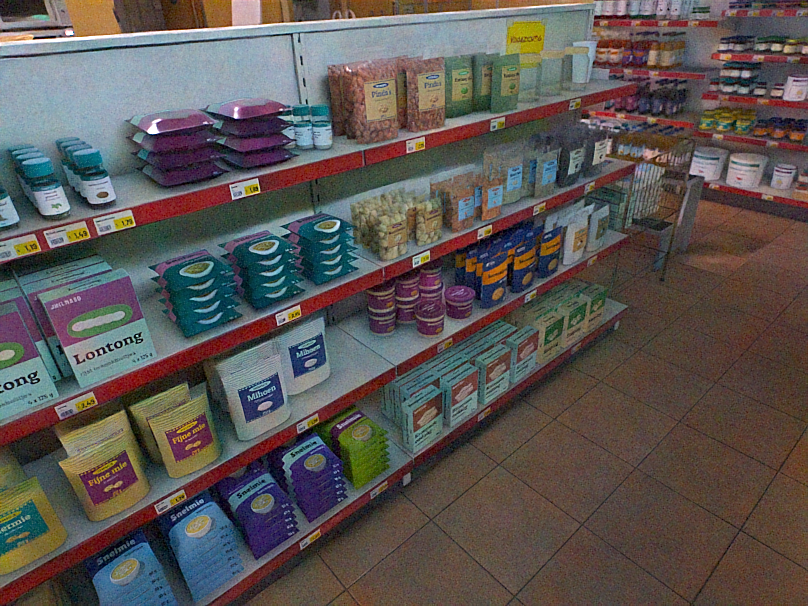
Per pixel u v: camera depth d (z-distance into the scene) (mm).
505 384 1823
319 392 1374
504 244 1756
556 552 1463
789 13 3083
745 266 2893
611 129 4156
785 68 3454
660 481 1658
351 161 1203
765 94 3442
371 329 1593
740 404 1947
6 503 914
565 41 1933
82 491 995
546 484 1664
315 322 1338
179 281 1017
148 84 1082
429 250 1418
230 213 1303
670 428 1855
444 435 1661
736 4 3279
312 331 1328
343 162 1189
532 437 1845
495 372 1747
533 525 1538
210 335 1083
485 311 1693
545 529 1525
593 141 1829
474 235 1526
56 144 969
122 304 943
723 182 3676
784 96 3275
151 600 1136
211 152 1020
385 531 1539
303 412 1309
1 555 934
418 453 1599
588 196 2396
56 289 898
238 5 3972
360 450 1418
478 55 1549
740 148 3815
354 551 1487
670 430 1849
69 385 956
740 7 3283
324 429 1531
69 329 898
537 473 1704
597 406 1966
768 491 1610
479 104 1541
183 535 1165
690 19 3494
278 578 1418
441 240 1460
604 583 1380
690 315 2484
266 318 1141
